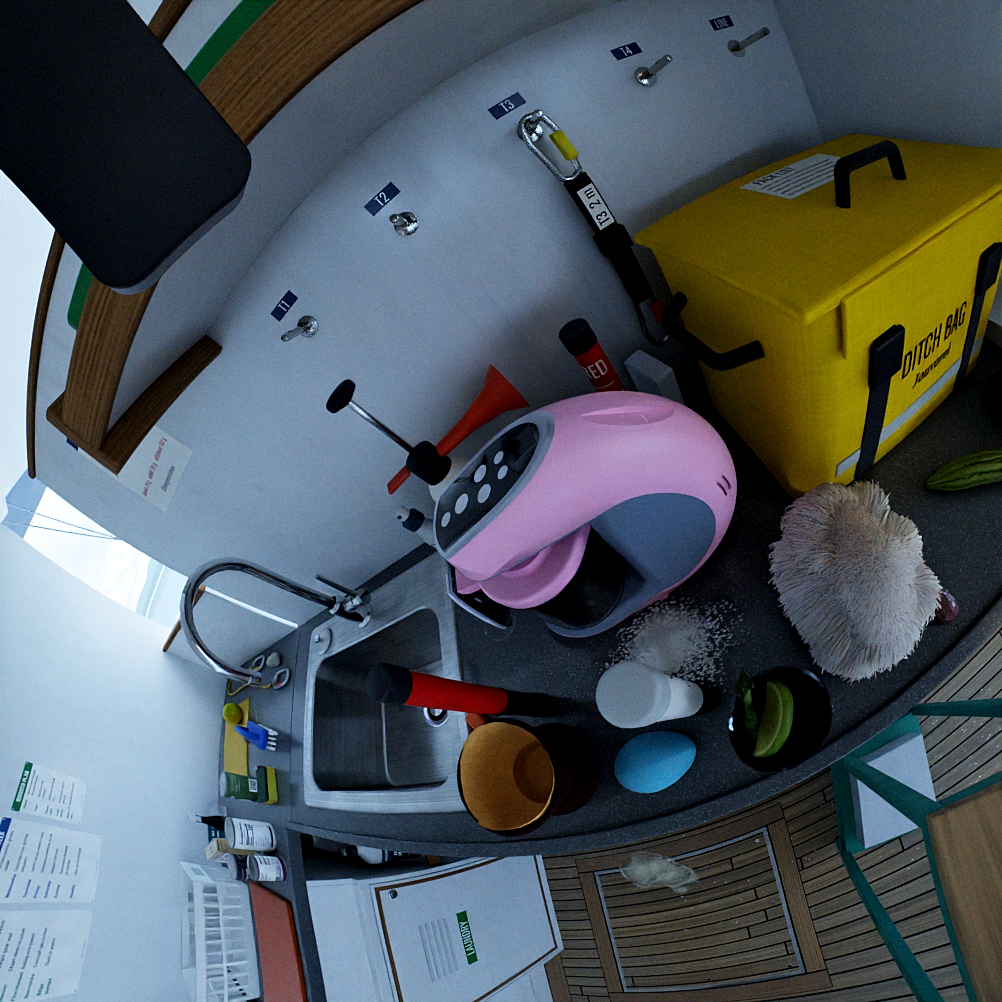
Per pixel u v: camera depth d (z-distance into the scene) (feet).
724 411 1.334
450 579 1.121
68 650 1.818
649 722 0.448
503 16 0.375
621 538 0.860
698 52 0.570
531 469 0.723
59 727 1.258
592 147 0.935
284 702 2.432
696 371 1.636
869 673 0.517
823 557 0.679
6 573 1.361
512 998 1.251
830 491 0.753
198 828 1.927
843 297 0.434
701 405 1.525
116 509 1.572
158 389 0.843
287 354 1.303
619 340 1.540
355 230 1.038
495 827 0.818
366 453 1.738
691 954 1.256
